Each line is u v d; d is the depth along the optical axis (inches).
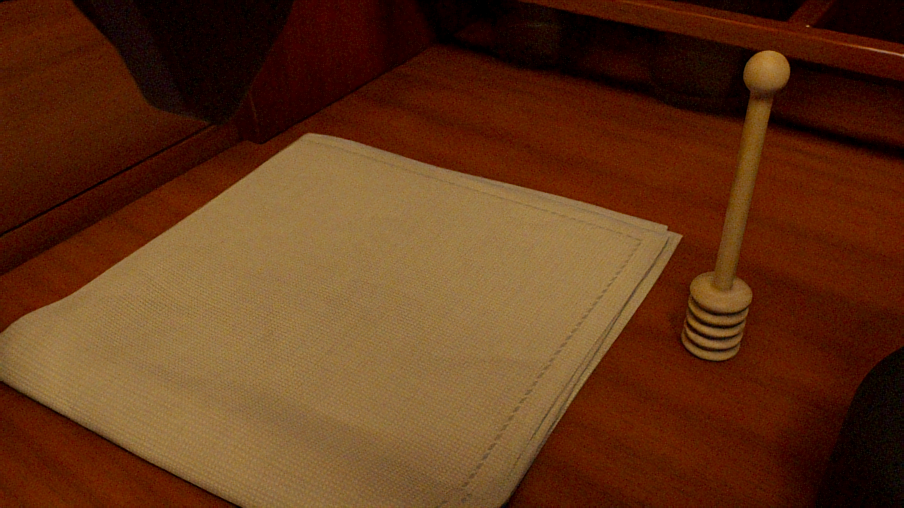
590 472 9.75
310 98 17.18
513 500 9.46
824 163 15.25
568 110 17.27
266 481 9.29
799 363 11.10
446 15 20.27
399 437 10.02
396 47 19.03
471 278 12.52
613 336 11.58
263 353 11.33
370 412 10.40
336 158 15.47
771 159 15.42
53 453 10.22
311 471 9.22
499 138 16.38
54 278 13.11
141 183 15.20
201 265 12.95
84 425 10.42
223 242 13.46
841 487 8.24
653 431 10.22
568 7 16.21
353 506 8.81
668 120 16.79
